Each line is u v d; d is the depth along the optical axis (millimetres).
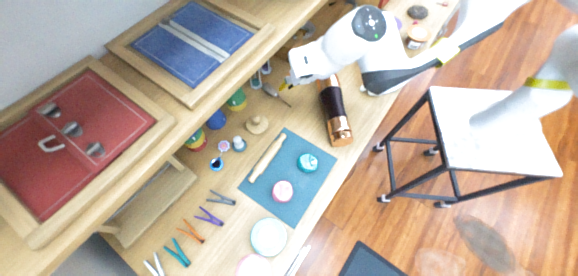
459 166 869
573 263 1337
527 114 776
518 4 426
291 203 689
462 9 469
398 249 1362
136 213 659
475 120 924
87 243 664
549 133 1687
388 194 1354
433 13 1054
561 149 1634
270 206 686
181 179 701
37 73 413
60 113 402
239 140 724
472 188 1517
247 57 470
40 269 311
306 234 654
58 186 352
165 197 678
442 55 465
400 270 1312
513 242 1380
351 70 912
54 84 425
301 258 729
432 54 471
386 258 1341
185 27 503
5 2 343
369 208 1464
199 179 724
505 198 1489
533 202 1479
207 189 710
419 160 1602
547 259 1345
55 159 371
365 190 1513
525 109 769
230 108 832
